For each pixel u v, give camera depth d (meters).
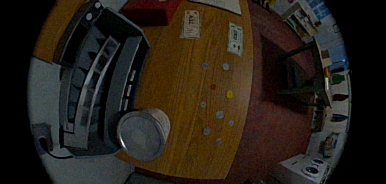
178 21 0.321
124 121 0.171
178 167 0.289
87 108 0.145
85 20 0.076
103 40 0.177
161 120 0.211
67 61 0.073
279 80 1.218
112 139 0.199
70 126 0.096
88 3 0.062
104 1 0.178
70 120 0.115
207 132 0.305
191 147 0.298
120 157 0.269
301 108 1.283
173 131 0.296
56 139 0.088
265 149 1.123
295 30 1.371
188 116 0.304
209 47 0.325
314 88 0.518
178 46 0.314
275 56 1.244
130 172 0.820
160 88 0.301
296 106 1.255
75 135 0.105
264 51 1.217
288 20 1.325
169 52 0.310
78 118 0.120
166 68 0.306
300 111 1.273
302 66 1.381
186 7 0.330
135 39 0.221
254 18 1.264
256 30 1.236
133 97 0.279
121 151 0.272
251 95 1.137
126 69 0.214
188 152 0.296
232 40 0.335
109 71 0.273
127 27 0.185
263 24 1.280
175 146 0.294
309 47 0.547
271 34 1.283
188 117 0.304
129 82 0.280
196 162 0.296
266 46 1.233
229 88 0.322
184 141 0.298
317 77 0.474
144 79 0.297
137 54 0.288
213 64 0.322
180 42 0.316
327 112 0.861
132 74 0.258
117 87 0.210
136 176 0.793
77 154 0.092
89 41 0.144
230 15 0.348
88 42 0.142
